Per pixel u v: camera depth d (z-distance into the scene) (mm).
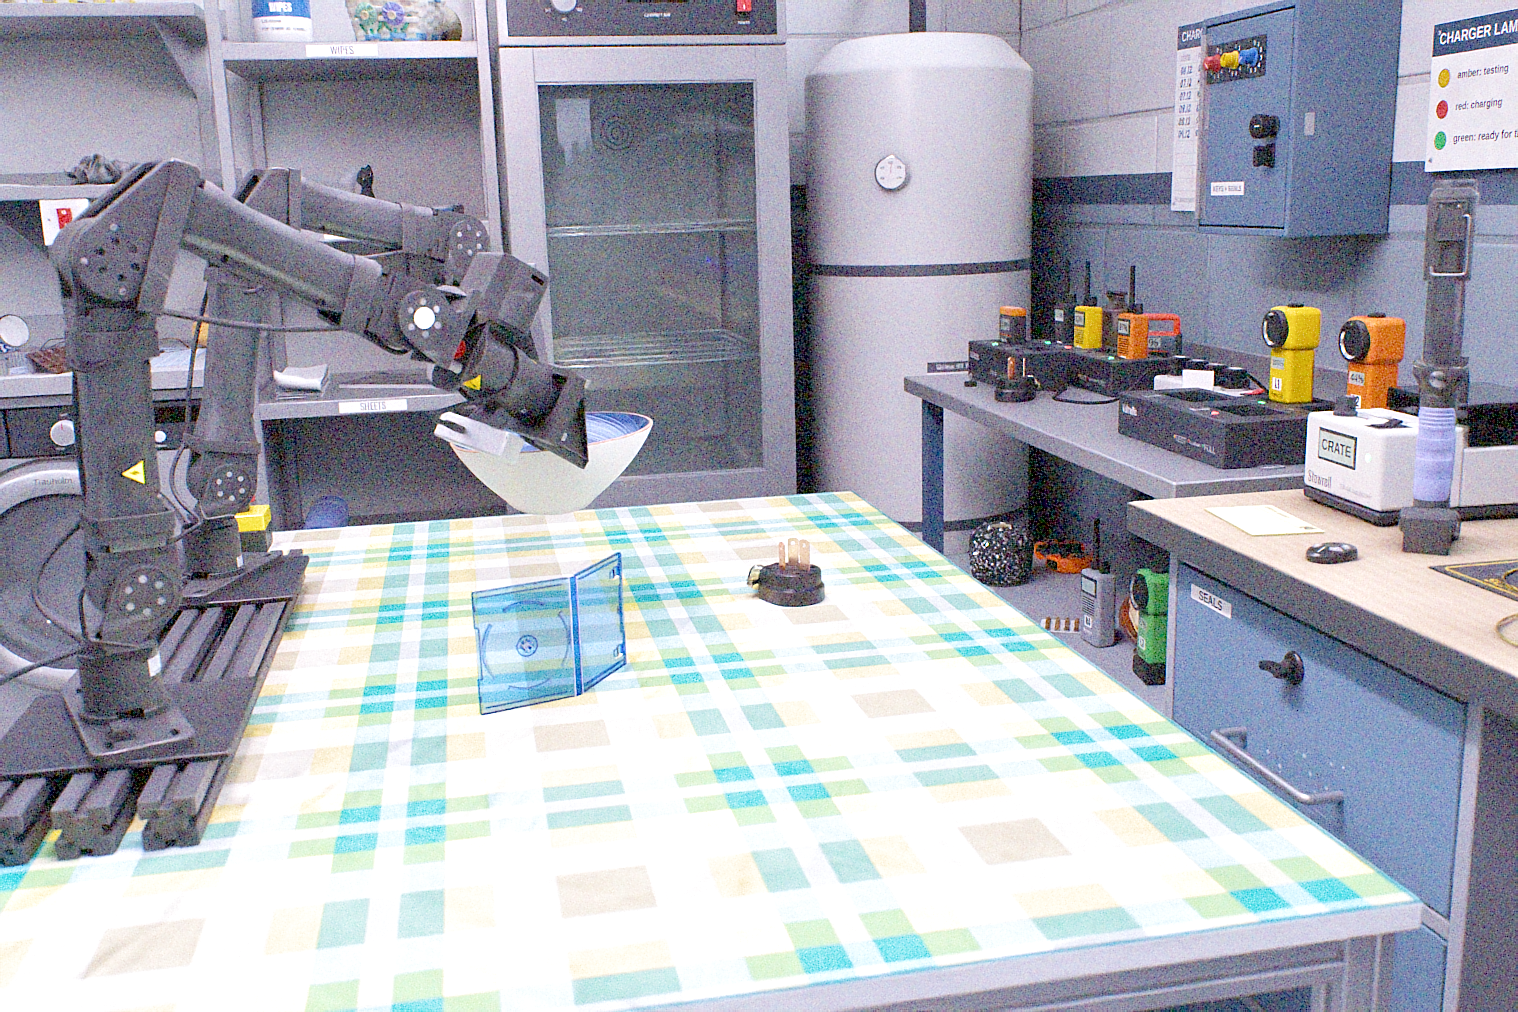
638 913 931
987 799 1088
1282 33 2081
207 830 1074
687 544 1914
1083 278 3204
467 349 1284
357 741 1244
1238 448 1781
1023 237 3063
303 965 879
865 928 903
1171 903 923
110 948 906
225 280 1539
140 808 1033
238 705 1207
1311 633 1354
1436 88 1984
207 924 933
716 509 2122
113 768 1089
